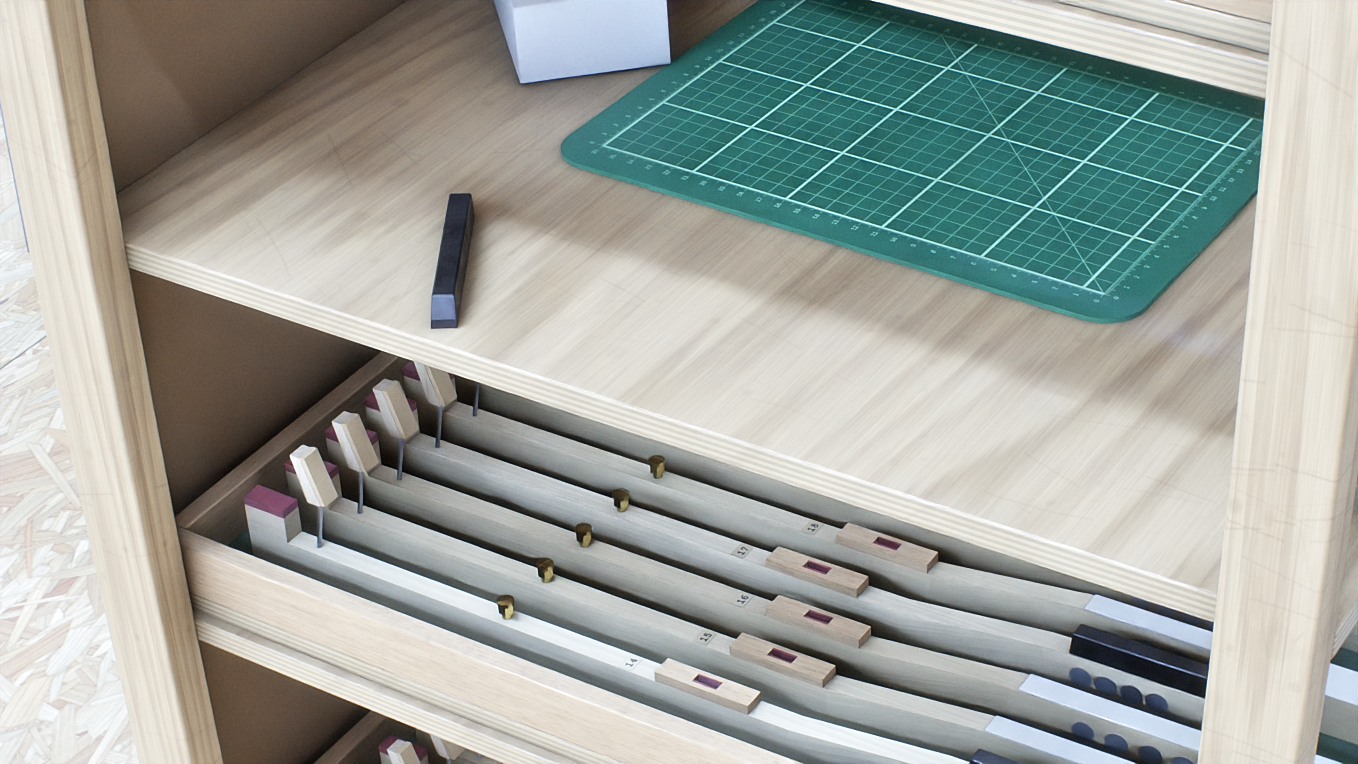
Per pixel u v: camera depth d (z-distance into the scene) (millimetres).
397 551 1443
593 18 1394
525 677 1330
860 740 1295
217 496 1456
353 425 1414
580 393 1191
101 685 2001
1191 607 1072
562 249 1282
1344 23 868
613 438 1513
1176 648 1346
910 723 1314
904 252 1264
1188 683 1308
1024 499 1116
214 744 1490
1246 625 1028
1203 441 1143
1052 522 1103
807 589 1395
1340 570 1014
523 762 1357
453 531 1464
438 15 1479
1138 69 1399
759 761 1276
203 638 1448
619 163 1338
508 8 1406
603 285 1256
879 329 1219
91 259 1283
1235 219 1284
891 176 1320
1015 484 1124
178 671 1442
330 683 1408
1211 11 928
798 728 1303
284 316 1268
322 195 1330
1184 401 1167
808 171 1326
